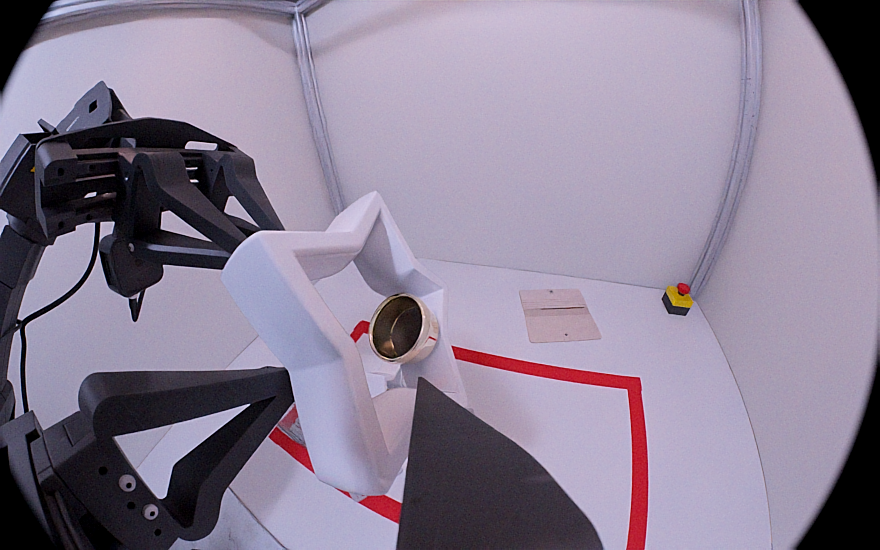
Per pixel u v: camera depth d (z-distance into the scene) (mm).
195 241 82
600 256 603
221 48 337
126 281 94
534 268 726
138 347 305
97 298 218
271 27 428
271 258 57
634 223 505
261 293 62
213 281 498
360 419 61
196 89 332
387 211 130
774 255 181
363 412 62
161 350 361
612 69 332
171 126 77
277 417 70
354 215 110
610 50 307
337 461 61
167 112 290
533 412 374
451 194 704
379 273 135
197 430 360
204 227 74
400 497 283
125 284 93
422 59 493
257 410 64
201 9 229
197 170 108
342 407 63
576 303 574
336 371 66
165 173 59
